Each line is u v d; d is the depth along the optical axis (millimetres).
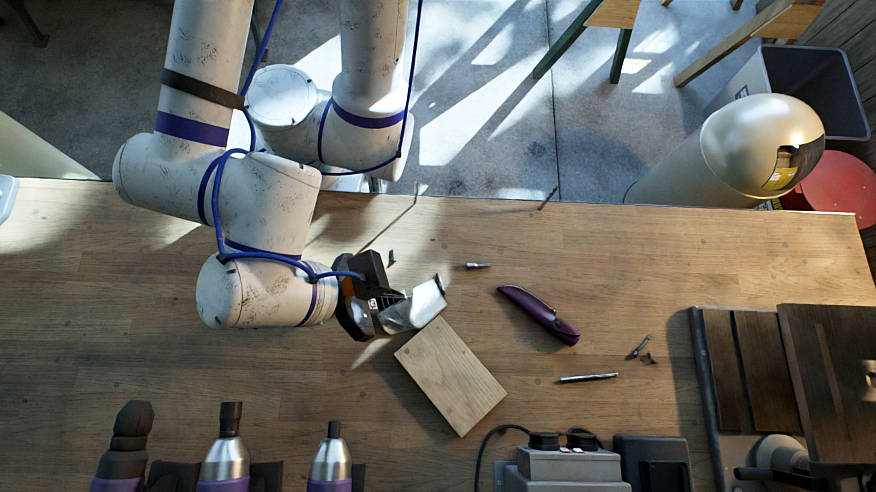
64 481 781
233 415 618
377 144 918
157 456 801
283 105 920
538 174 2034
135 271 897
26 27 2095
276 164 551
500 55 2221
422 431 841
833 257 1005
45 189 937
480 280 937
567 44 1965
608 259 969
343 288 704
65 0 2154
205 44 540
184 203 563
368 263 676
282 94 928
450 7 2292
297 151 978
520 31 2274
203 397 835
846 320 707
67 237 909
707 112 2155
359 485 743
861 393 674
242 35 571
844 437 662
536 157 2060
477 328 906
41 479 780
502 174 2023
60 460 790
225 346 865
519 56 2227
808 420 660
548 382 883
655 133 2141
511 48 2239
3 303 863
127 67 2066
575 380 881
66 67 2045
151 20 2152
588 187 2030
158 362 849
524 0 2337
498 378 879
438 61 2187
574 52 2256
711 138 1437
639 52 2282
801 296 972
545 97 2163
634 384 893
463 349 874
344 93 854
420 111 2095
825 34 1990
